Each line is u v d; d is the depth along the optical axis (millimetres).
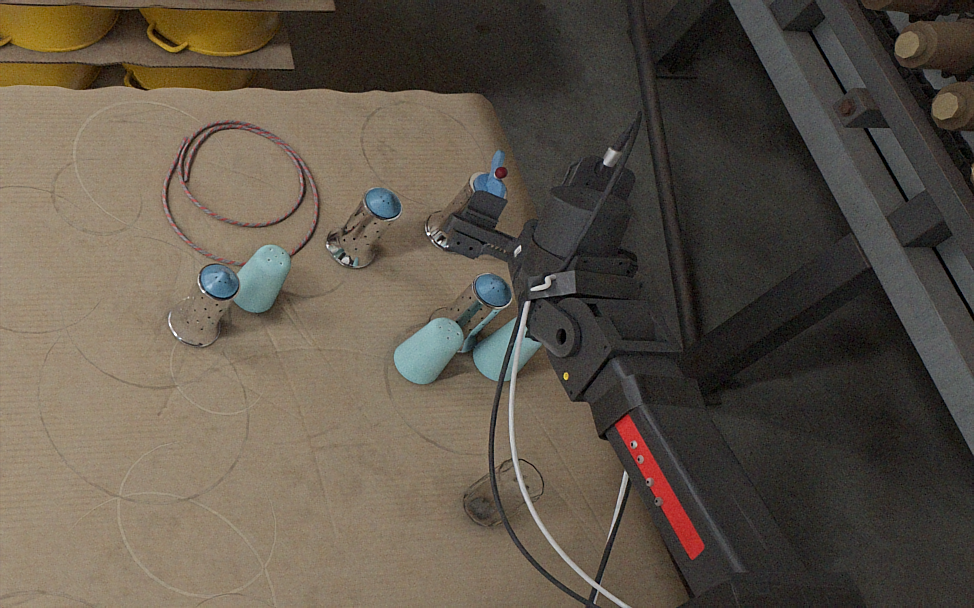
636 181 2605
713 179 2646
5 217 1348
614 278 890
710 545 735
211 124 1461
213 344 1308
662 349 836
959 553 2255
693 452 774
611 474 1307
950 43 1449
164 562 1173
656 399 804
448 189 1476
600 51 2797
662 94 2758
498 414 1322
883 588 2190
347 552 1210
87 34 1953
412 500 1251
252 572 1182
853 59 1613
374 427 1288
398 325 1361
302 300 1357
